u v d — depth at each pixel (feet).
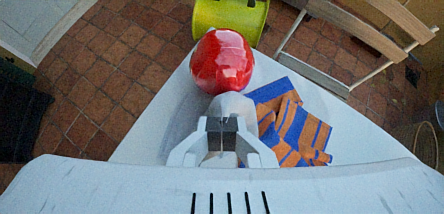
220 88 0.688
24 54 3.443
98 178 0.174
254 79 1.004
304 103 0.972
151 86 3.531
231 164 0.857
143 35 3.915
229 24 2.756
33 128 2.905
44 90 3.407
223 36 0.628
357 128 0.938
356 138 0.920
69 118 3.247
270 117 0.854
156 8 4.188
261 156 0.232
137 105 3.396
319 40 4.090
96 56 3.708
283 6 4.390
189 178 0.177
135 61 3.696
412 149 2.512
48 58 3.666
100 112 3.319
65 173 0.176
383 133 0.934
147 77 3.589
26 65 3.220
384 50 1.427
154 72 3.631
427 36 1.017
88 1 4.263
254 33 2.765
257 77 1.009
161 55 3.762
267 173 0.182
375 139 0.921
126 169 0.189
